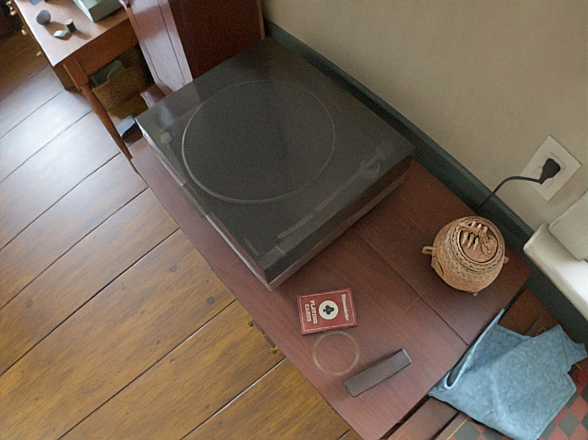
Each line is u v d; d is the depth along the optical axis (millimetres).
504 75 524
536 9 406
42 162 1817
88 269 1563
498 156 645
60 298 1511
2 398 1322
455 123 684
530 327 701
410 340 655
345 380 633
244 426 1298
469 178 736
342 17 729
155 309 1486
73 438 1267
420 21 586
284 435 1282
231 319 1464
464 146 704
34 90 2066
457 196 817
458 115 664
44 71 2136
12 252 1607
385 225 746
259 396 1343
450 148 741
